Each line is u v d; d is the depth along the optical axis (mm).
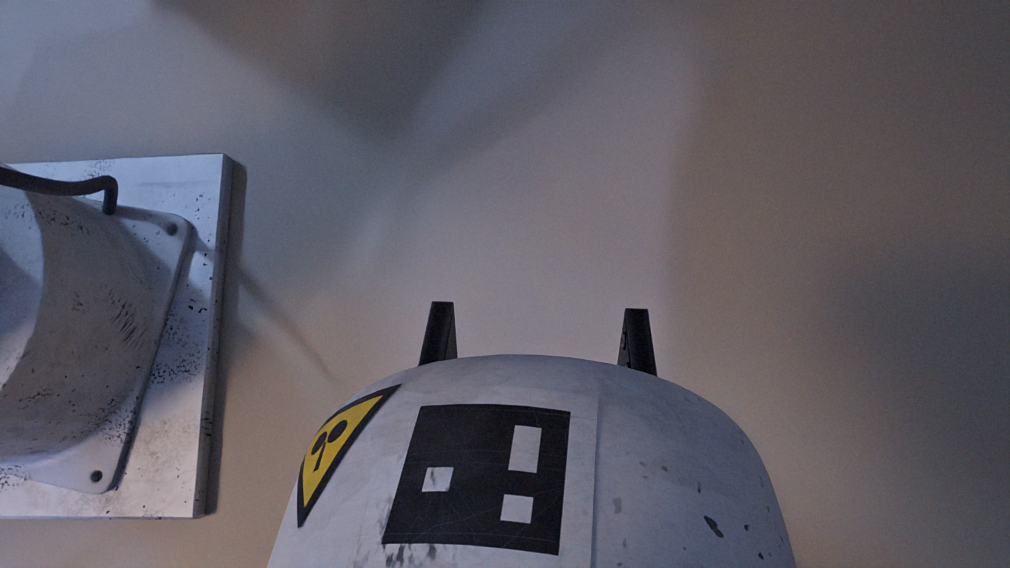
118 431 302
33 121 360
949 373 286
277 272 327
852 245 302
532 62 337
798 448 286
